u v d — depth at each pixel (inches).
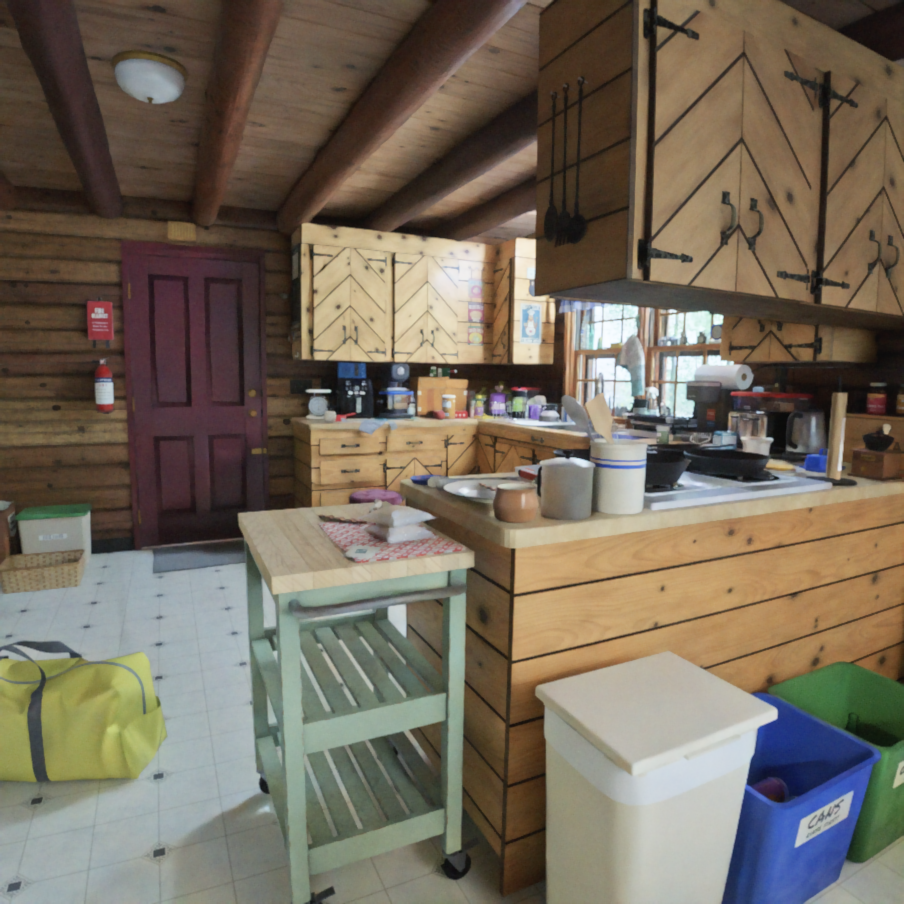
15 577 125.24
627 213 52.15
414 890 54.17
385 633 66.23
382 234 165.64
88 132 95.09
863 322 83.22
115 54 81.39
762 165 58.24
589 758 42.25
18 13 61.32
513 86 92.39
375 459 162.18
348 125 100.84
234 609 121.61
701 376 123.00
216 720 81.59
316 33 77.61
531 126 95.33
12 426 144.70
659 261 53.64
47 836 58.36
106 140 105.50
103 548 156.95
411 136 113.24
